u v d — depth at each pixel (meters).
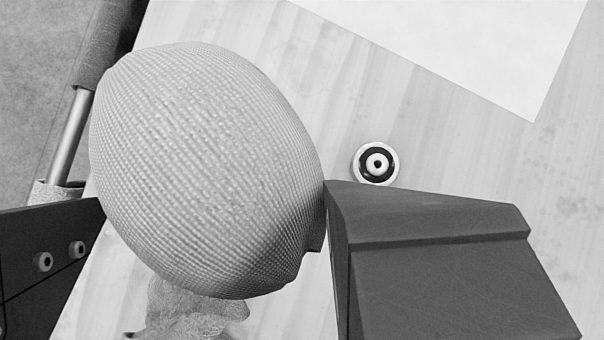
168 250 0.127
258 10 0.459
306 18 0.458
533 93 0.449
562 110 0.448
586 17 0.457
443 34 0.455
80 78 0.512
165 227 0.124
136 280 0.434
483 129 0.446
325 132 0.447
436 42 0.454
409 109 0.448
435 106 0.449
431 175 0.442
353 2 0.459
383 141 0.446
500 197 0.440
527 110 0.447
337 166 0.443
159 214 0.123
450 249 0.053
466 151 0.444
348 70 0.453
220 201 0.122
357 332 0.052
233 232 0.124
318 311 0.430
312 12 0.458
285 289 0.432
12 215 0.104
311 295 0.432
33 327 0.108
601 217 0.437
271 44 0.456
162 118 0.124
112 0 0.524
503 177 0.441
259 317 0.430
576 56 0.453
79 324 0.430
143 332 0.370
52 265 0.119
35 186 0.502
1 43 1.370
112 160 0.130
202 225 0.122
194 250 0.125
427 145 0.445
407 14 0.457
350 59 0.454
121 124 0.128
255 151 0.127
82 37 1.370
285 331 0.429
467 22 0.456
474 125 0.447
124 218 0.130
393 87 0.451
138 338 0.347
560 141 0.445
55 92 1.353
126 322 0.430
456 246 0.053
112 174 0.131
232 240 0.124
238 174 0.124
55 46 1.367
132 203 0.127
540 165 0.442
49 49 1.367
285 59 0.454
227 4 0.460
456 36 0.455
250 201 0.125
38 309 0.111
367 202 0.070
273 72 0.453
